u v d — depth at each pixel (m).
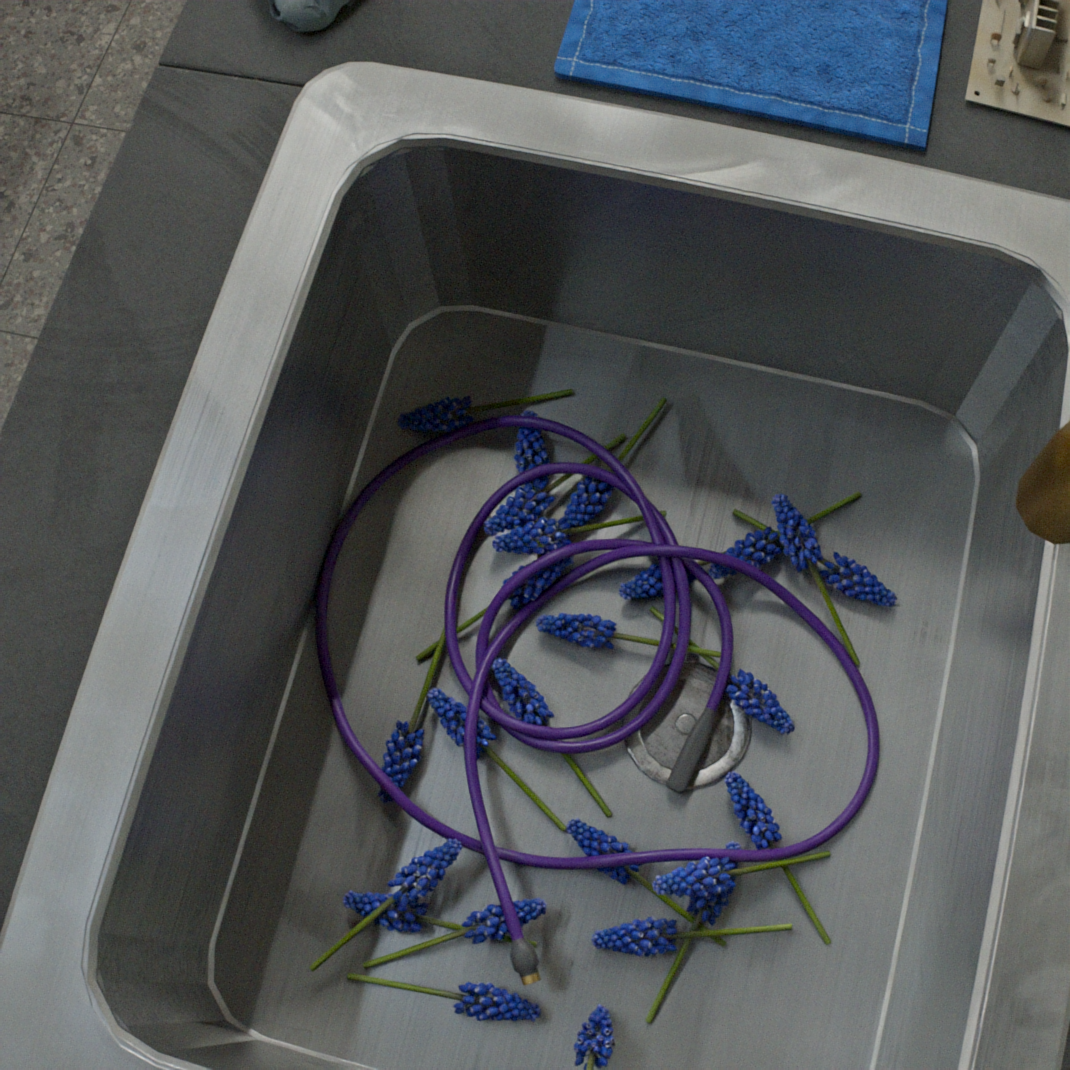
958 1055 0.507
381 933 0.686
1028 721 0.542
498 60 0.659
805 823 0.697
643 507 0.729
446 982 0.677
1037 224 0.616
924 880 0.654
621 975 0.675
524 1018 0.662
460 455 0.770
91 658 0.566
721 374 0.780
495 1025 0.669
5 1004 0.519
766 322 0.730
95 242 0.634
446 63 0.659
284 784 0.713
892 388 0.764
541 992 0.674
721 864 0.667
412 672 0.730
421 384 0.785
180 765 0.589
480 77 0.656
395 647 0.735
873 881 0.686
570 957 0.679
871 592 0.721
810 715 0.715
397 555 0.752
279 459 0.635
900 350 0.721
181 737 0.583
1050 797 0.532
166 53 0.669
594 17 0.660
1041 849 0.525
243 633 0.638
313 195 0.634
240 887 0.696
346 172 0.638
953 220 0.618
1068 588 0.559
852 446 0.763
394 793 0.690
